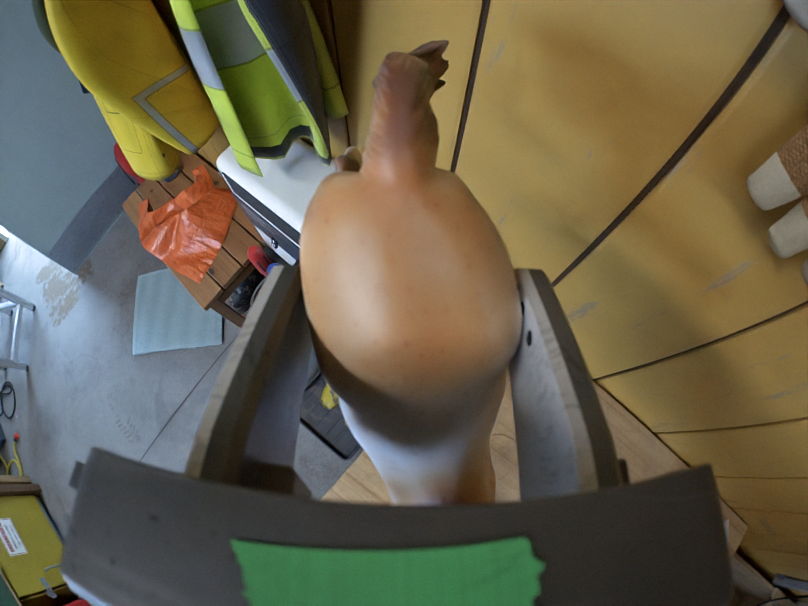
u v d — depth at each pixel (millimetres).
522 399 81
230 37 234
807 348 141
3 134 635
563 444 55
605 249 273
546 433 63
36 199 971
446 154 326
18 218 918
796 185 70
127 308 1382
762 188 88
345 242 73
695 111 127
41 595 561
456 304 72
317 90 277
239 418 56
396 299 71
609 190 224
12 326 1338
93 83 300
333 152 473
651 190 199
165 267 1441
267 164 467
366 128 375
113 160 1271
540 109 212
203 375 1303
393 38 237
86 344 1325
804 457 181
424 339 72
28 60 544
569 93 185
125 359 1311
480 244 75
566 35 150
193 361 1319
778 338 167
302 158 469
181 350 1331
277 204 449
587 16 130
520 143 252
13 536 658
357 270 72
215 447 51
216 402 58
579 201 256
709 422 311
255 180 459
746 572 414
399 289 71
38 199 982
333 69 301
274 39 188
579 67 164
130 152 522
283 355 75
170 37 387
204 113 540
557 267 344
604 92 166
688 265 211
